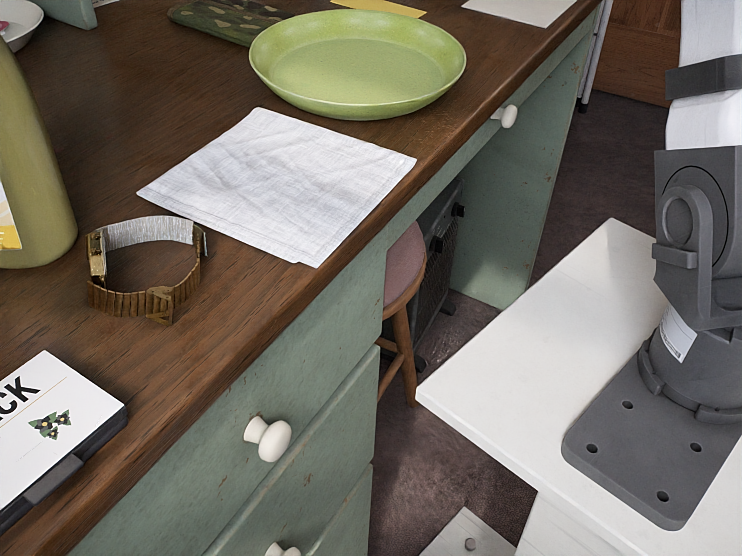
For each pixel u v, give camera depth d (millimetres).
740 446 378
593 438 367
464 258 1487
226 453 471
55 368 371
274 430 474
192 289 440
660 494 347
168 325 419
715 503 352
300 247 473
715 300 351
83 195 517
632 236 515
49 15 755
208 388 394
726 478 363
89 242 418
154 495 409
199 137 584
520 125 1231
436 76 670
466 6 820
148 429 364
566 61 1120
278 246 473
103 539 379
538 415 389
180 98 634
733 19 311
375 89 647
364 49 710
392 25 724
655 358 390
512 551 1094
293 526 651
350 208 509
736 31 310
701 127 327
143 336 413
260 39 669
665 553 331
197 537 481
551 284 472
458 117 624
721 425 376
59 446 335
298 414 558
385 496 1172
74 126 591
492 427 382
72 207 506
